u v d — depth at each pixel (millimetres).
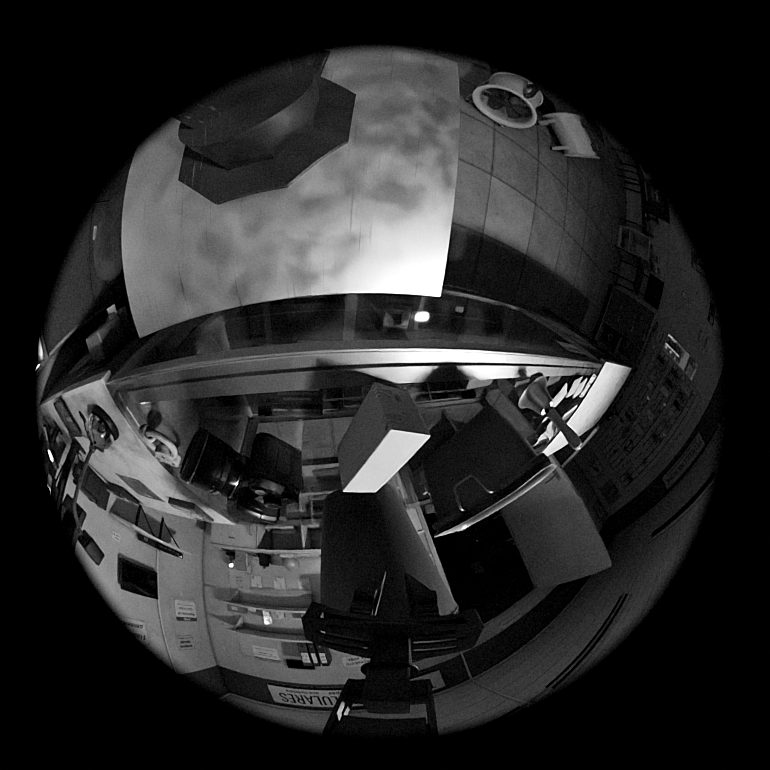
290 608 875
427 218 177
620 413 1520
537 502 1356
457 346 230
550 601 787
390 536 288
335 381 215
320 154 98
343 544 271
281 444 235
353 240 182
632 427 1279
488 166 558
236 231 134
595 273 1126
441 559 3204
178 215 82
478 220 823
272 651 476
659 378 793
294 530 1450
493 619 858
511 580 2759
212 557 1021
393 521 317
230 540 1021
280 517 214
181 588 470
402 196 155
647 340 850
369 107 58
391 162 123
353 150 106
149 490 254
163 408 247
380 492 360
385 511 328
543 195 648
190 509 303
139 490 247
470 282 1094
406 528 318
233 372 173
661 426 737
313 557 1348
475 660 483
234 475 186
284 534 1451
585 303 1383
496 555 3906
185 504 301
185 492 283
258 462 190
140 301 117
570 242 905
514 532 1566
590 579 738
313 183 126
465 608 2342
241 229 135
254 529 1165
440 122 77
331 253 186
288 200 132
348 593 201
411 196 156
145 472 213
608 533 1155
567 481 1076
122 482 209
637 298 939
